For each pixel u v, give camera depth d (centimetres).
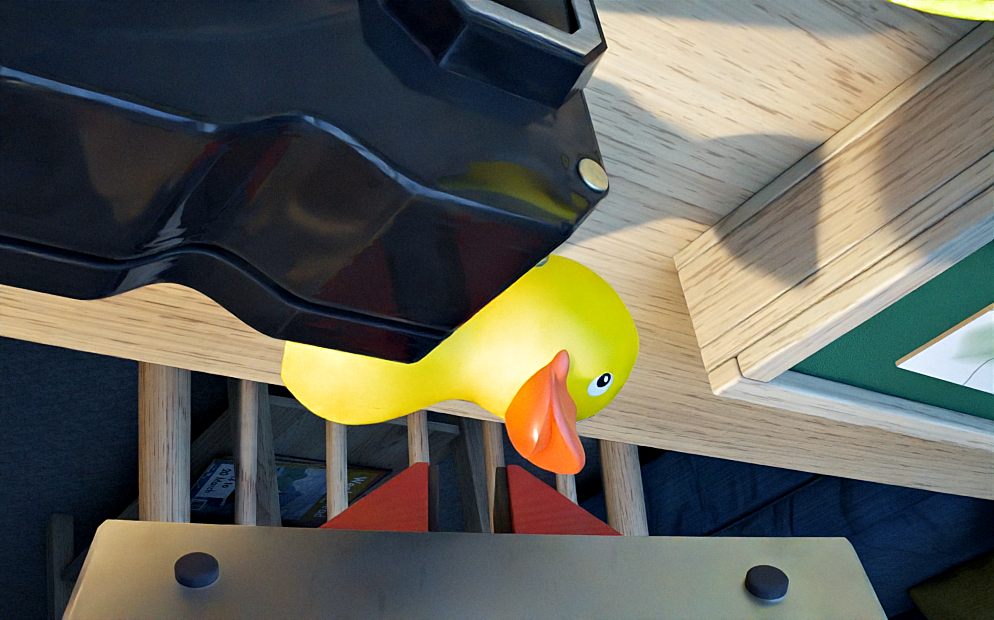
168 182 15.3
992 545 207.0
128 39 14.4
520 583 16.3
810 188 33.9
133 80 14.1
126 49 14.3
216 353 38.3
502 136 18.2
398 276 18.2
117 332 36.2
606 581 16.4
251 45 15.7
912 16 29.5
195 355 38.2
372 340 19.8
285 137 15.9
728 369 35.2
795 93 31.6
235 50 15.5
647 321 41.5
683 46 29.2
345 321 19.1
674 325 42.1
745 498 211.0
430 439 193.8
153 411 70.7
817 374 37.3
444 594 16.0
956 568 213.8
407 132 16.8
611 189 34.1
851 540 192.3
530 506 21.3
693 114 31.7
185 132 14.5
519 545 17.1
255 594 15.7
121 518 202.6
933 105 30.9
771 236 34.7
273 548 16.6
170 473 69.4
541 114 19.2
